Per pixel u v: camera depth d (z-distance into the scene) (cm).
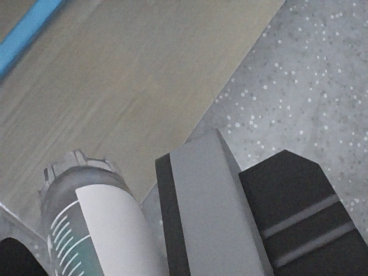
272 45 28.6
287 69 28.7
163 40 19.6
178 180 5.7
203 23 20.1
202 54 19.9
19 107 18.1
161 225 26.1
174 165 6.0
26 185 17.8
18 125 18.0
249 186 5.9
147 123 19.1
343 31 29.8
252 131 27.8
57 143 18.2
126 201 7.5
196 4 20.1
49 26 18.7
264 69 28.4
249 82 28.1
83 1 19.1
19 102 18.1
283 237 5.0
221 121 27.4
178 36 19.8
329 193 5.2
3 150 17.8
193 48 19.8
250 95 28.0
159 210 26.1
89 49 18.9
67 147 18.3
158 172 6.0
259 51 28.4
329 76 29.3
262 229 5.2
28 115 18.1
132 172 18.7
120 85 19.0
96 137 18.6
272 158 6.1
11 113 18.0
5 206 17.6
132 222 7.0
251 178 5.9
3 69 17.3
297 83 28.7
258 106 28.0
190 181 5.6
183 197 5.4
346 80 29.5
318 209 5.1
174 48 19.7
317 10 29.6
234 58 20.2
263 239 5.2
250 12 20.6
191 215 5.1
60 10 18.8
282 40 28.8
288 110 28.4
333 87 29.2
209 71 19.9
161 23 19.7
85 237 6.7
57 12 18.8
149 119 19.1
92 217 7.0
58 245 7.0
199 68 19.8
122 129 18.8
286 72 28.6
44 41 18.6
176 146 19.2
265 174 5.9
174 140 19.2
